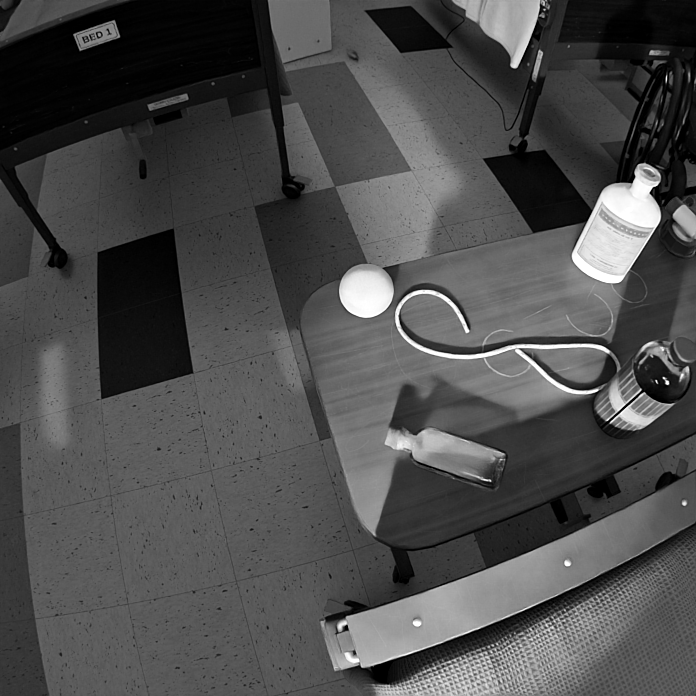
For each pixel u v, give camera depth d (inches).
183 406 54.91
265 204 69.47
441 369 24.89
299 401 54.98
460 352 25.32
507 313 26.39
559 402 23.84
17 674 39.71
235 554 47.10
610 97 84.27
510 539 47.11
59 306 62.19
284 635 43.23
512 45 63.43
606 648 19.34
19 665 40.23
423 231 66.32
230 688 40.60
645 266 27.94
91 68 43.75
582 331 25.77
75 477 50.83
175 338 59.19
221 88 51.56
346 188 70.59
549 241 28.84
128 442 52.87
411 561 46.51
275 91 54.04
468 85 84.28
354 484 22.24
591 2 51.49
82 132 49.78
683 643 18.95
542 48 57.87
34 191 74.41
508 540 47.07
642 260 28.16
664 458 50.19
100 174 75.05
